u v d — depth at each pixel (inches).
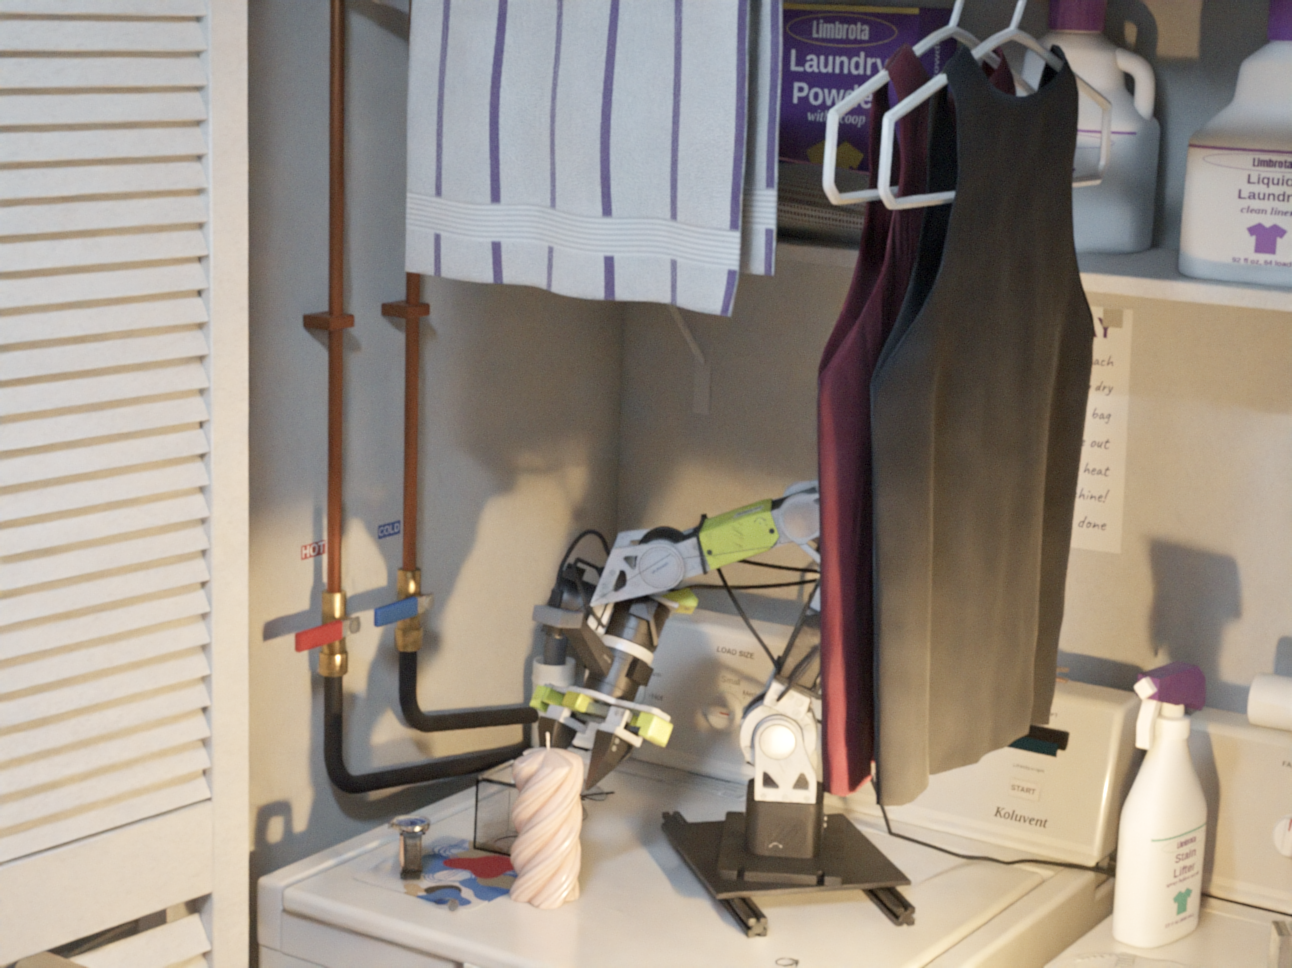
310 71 99.11
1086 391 86.09
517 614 117.10
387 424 106.56
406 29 103.91
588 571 121.89
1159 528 107.64
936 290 75.41
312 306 101.23
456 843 101.28
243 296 86.94
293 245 99.69
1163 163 104.94
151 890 87.90
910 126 76.63
